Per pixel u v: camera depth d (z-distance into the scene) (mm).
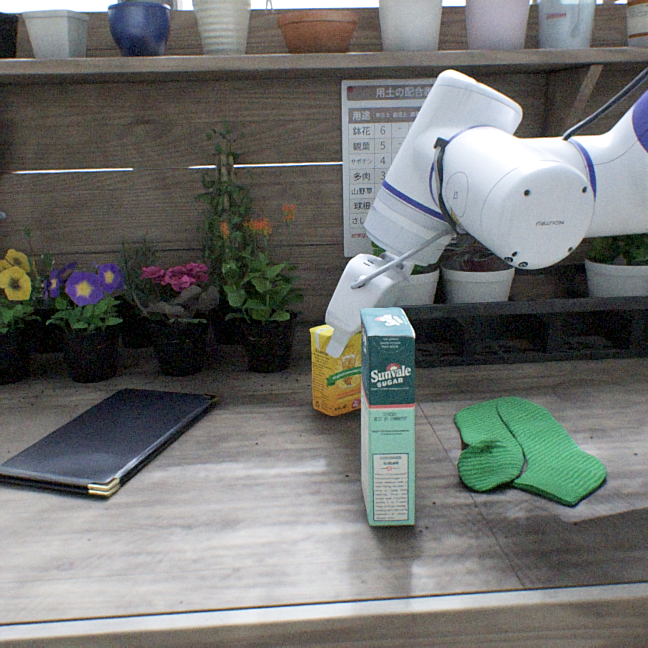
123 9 1026
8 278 991
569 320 1173
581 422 846
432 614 528
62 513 674
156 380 1027
